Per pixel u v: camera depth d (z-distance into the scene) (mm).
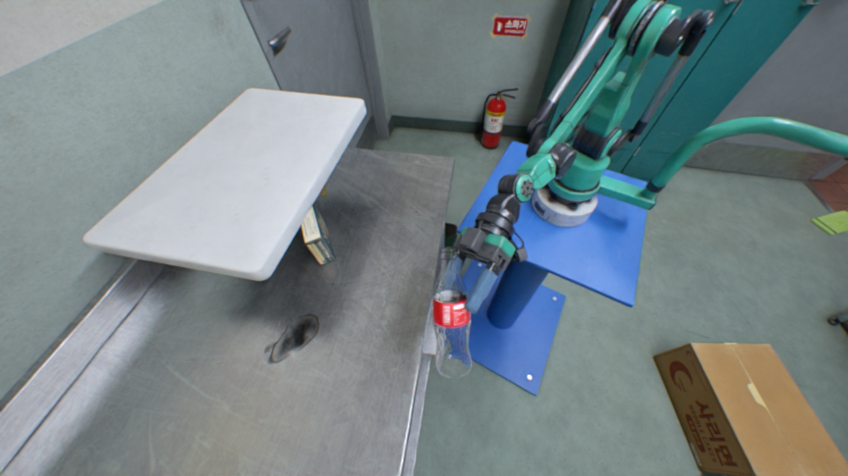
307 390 476
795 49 1414
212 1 688
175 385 482
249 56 817
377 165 805
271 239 427
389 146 2195
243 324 542
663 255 1607
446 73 1947
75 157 483
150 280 587
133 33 541
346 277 599
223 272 414
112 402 468
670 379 1192
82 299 514
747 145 1826
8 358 436
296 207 464
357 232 668
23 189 430
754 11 1128
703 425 1043
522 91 1965
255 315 552
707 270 1550
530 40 1716
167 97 614
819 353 1298
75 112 476
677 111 1477
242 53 792
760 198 1855
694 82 1359
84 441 438
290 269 611
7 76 403
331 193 742
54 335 484
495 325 1350
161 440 438
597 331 1362
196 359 506
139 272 565
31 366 445
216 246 420
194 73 666
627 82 436
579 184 611
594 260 637
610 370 1262
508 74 1891
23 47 414
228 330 536
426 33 1772
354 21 1606
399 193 740
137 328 539
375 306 561
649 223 1741
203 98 695
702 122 1502
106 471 416
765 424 944
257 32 825
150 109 585
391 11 1707
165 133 619
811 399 1192
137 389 479
